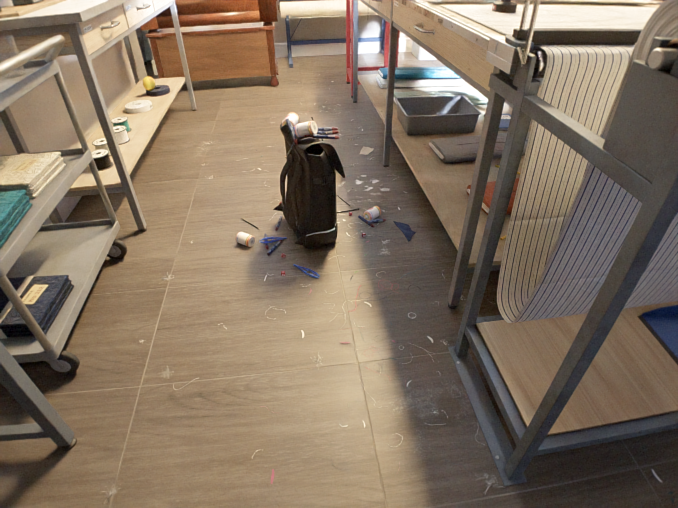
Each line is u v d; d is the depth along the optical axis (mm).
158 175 2279
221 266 1655
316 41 4261
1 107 989
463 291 1521
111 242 1568
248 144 2578
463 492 974
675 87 464
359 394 1194
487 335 1155
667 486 959
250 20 3189
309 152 1764
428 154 1971
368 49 4400
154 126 2191
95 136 2108
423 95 2500
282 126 1526
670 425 935
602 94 800
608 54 755
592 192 708
